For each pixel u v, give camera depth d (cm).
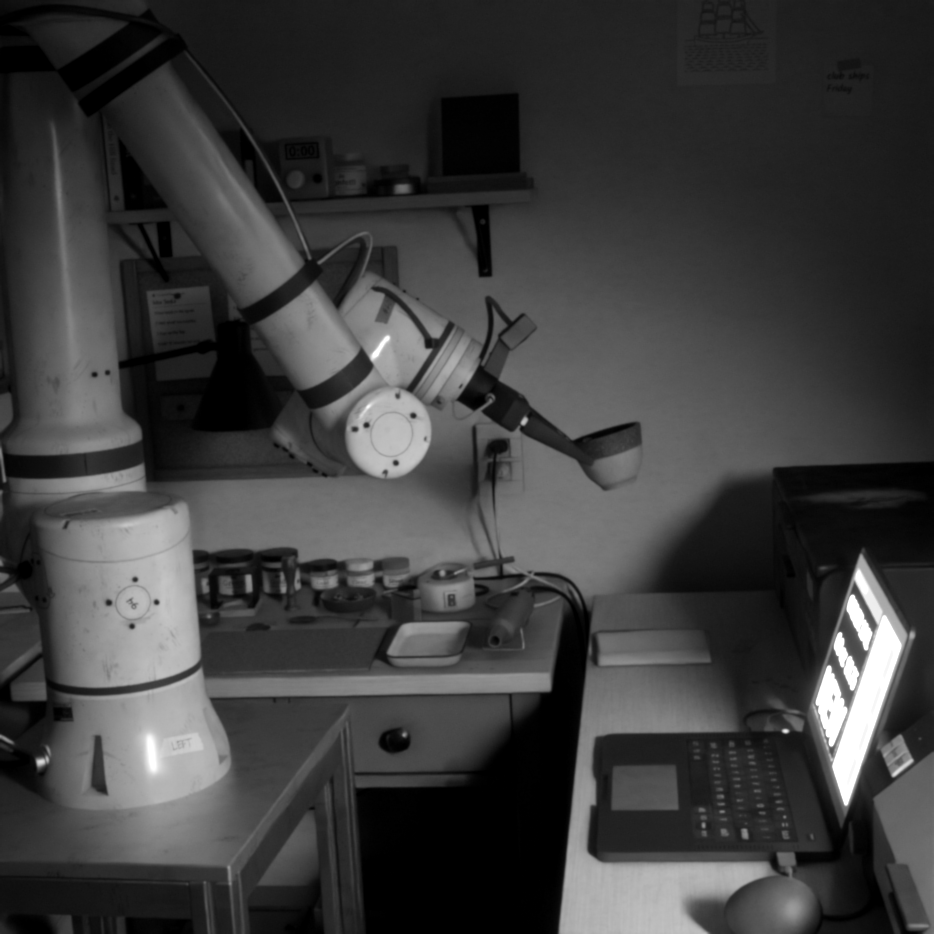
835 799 149.8
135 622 156.0
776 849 145.2
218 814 153.8
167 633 158.1
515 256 254.4
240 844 146.5
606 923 135.1
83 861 144.7
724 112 246.9
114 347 175.4
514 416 184.3
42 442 170.1
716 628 218.0
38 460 170.3
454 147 244.4
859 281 249.4
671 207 250.4
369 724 219.9
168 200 163.4
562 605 246.0
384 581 259.4
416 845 275.0
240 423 233.6
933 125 243.9
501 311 189.2
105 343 173.4
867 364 251.7
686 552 260.4
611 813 155.3
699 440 256.8
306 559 267.6
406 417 171.4
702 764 166.5
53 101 166.1
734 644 210.4
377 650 225.6
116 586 154.8
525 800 219.3
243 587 260.2
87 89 156.8
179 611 159.3
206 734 162.2
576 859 147.9
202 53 253.8
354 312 184.7
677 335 254.0
